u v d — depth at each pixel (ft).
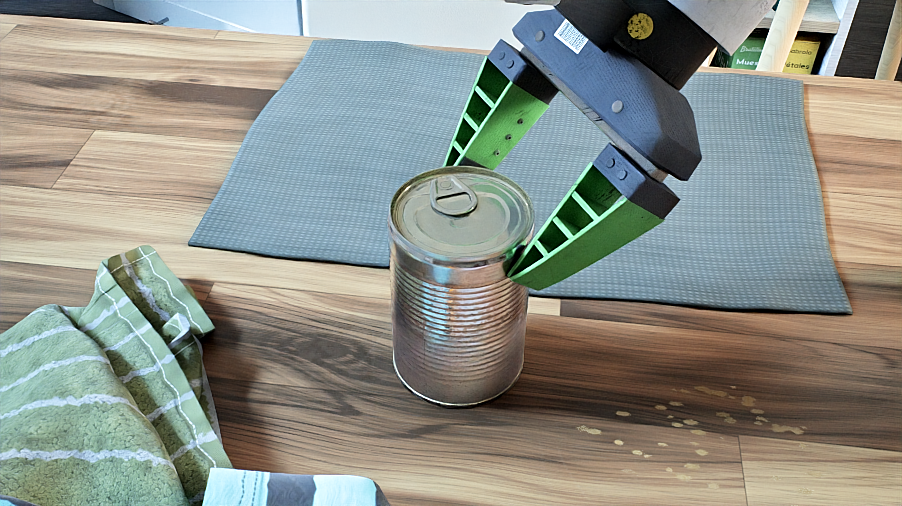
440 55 2.508
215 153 2.159
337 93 2.358
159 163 2.126
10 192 2.034
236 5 7.082
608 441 1.543
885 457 1.527
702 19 1.260
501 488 1.469
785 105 2.343
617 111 1.287
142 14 7.788
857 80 2.466
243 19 7.132
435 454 1.518
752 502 1.457
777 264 1.874
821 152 2.204
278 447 1.523
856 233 1.973
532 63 1.521
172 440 1.437
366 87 2.384
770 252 1.906
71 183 2.062
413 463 1.503
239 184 2.052
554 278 1.405
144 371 1.521
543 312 1.774
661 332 1.739
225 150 2.169
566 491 1.467
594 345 1.710
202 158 2.143
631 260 1.885
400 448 1.526
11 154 2.144
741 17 1.279
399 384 1.631
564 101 2.346
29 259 1.866
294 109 2.293
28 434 1.366
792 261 1.882
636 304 1.795
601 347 1.707
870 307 1.799
